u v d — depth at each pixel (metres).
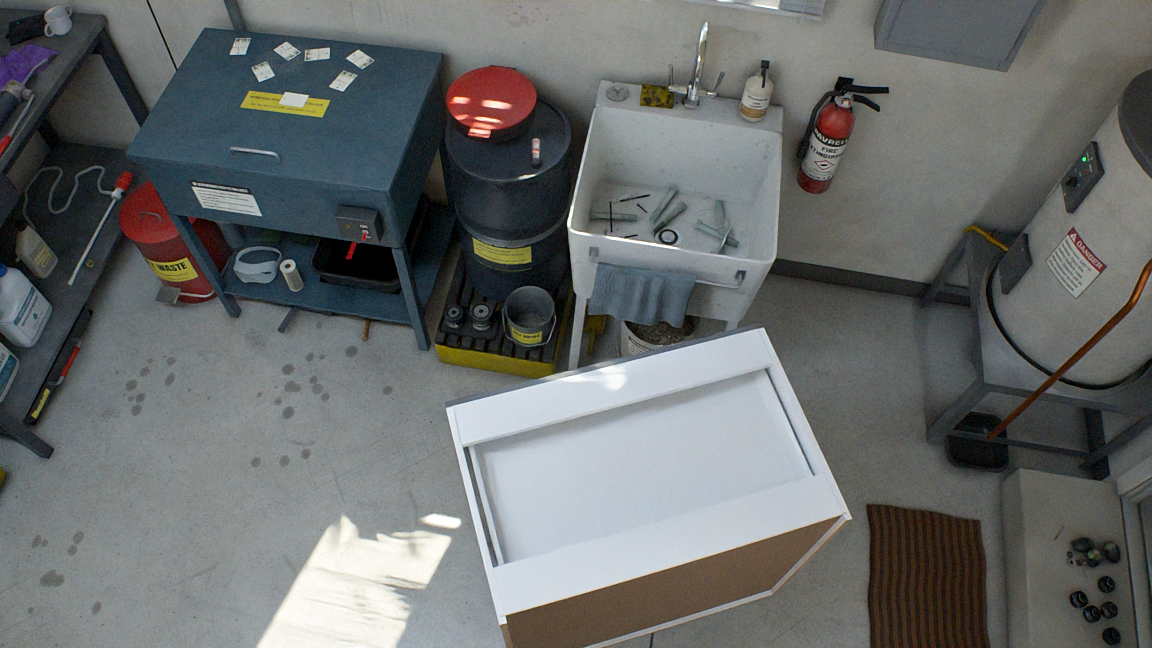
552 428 2.017
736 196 2.653
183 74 2.447
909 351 3.019
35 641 2.438
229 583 2.555
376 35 2.528
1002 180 2.543
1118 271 2.020
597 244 2.232
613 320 3.074
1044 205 2.298
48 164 3.199
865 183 2.682
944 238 2.829
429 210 3.111
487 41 2.473
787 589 2.570
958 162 2.519
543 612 1.765
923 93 2.324
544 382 1.971
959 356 3.010
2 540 2.602
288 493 2.714
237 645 2.457
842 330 3.063
